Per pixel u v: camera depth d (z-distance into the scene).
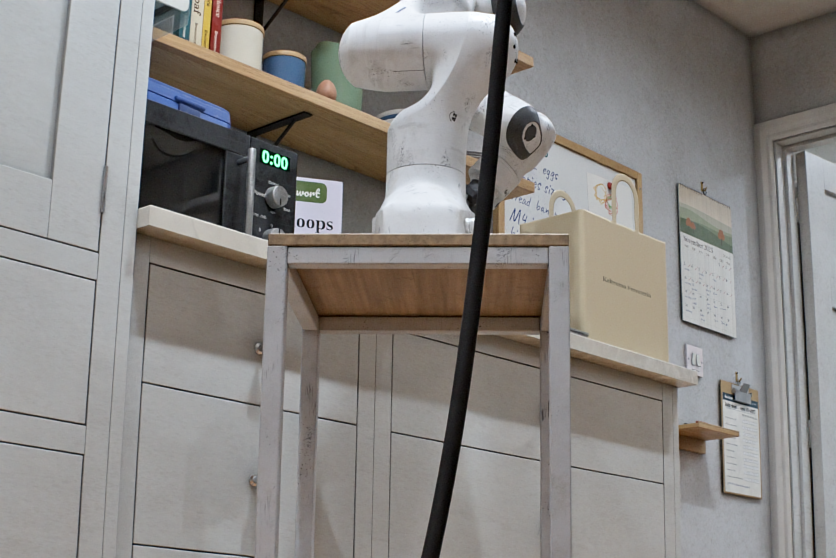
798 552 4.335
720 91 4.604
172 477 2.003
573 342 2.692
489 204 0.614
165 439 2.006
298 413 2.207
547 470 2.063
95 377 1.912
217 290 2.125
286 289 1.799
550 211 3.082
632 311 2.957
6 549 1.763
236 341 2.135
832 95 4.567
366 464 2.293
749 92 4.756
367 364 2.334
